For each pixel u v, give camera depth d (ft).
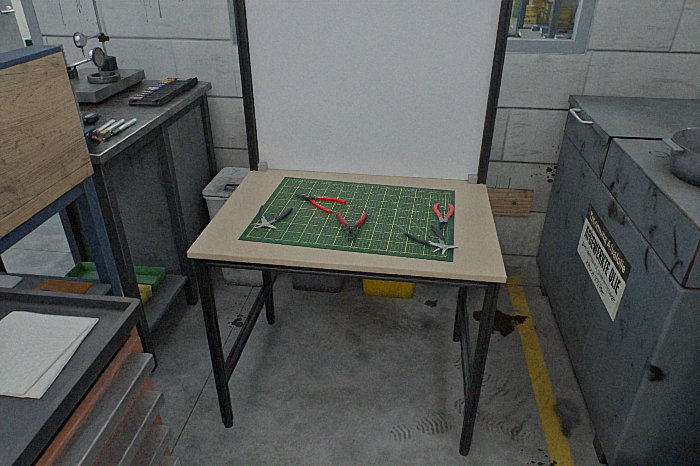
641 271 4.560
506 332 7.159
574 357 6.123
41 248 9.051
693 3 6.408
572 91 7.104
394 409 5.973
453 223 5.005
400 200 5.445
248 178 5.953
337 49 5.407
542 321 7.374
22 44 11.360
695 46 6.643
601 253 5.497
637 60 6.809
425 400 6.093
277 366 6.568
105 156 5.020
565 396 6.157
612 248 5.217
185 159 7.130
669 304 4.052
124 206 7.081
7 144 3.794
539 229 8.212
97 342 2.448
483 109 5.513
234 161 8.270
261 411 5.938
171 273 7.523
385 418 5.860
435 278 4.367
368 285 7.774
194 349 6.833
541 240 7.919
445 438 5.627
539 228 8.203
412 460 5.387
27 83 3.952
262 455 5.430
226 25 7.227
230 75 7.577
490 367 6.571
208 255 4.528
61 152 4.390
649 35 6.645
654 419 4.591
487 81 5.364
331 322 7.332
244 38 5.382
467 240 4.740
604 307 5.327
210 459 5.385
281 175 6.034
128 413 2.568
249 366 6.565
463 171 5.893
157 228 7.198
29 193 4.048
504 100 7.276
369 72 5.480
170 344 6.916
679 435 4.650
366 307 7.637
